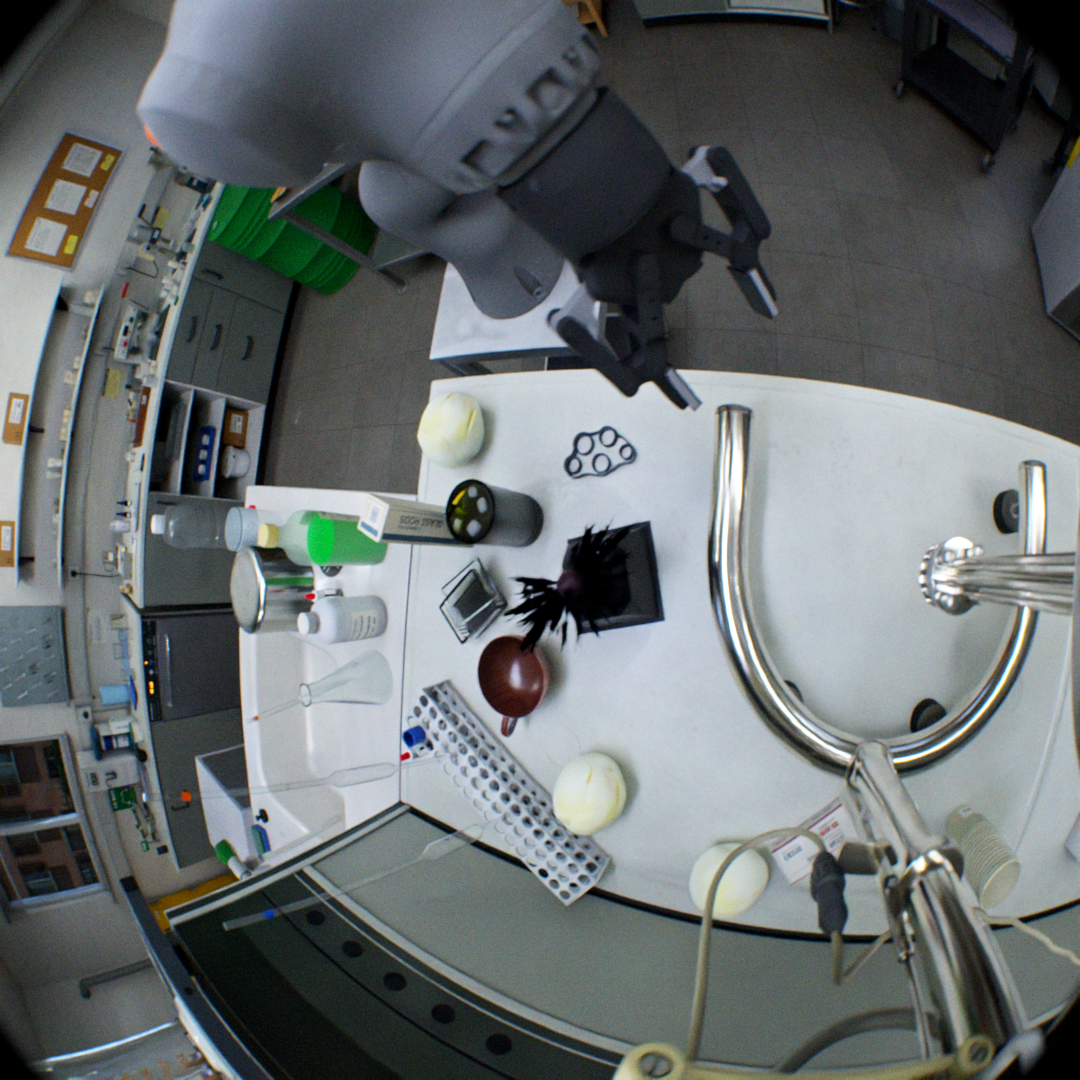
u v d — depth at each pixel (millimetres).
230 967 310
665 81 1411
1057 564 106
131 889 267
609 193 148
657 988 410
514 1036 333
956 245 874
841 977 176
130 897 256
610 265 192
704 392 575
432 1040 311
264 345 2351
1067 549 283
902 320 1050
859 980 323
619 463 619
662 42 1394
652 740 599
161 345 1824
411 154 132
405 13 75
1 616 1209
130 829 2005
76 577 1767
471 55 93
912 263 998
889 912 199
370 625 784
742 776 536
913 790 408
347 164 1086
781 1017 314
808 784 490
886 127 930
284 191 1225
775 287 1276
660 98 1430
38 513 1488
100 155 1138
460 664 749
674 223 176
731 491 460
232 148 91
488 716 722
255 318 2242
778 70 1136
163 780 1930
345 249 1666
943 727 334
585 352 217
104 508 1973
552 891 617
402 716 810
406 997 367
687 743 575
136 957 1660
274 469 2542
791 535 520
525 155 141
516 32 90
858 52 882
